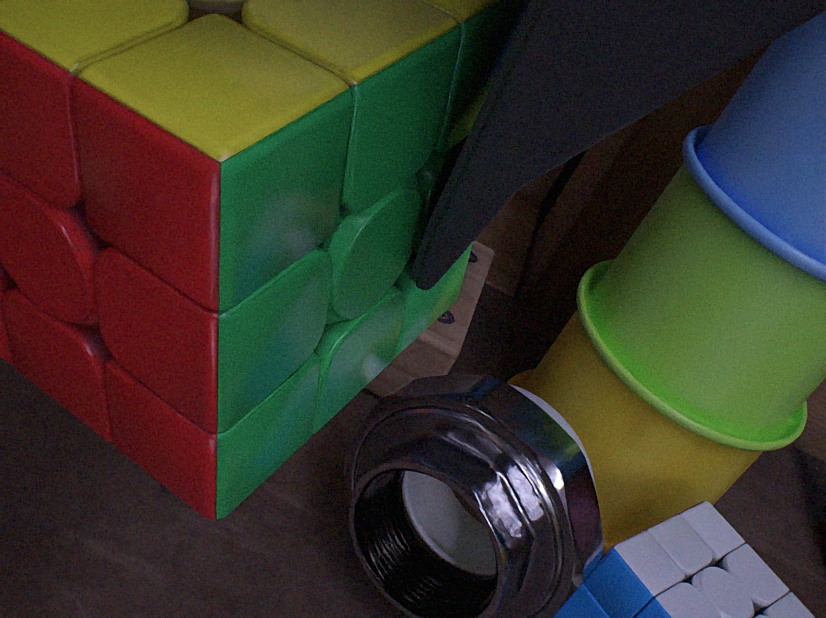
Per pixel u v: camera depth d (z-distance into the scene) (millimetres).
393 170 102
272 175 82
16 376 301
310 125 83
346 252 104
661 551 279
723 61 70
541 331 456
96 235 97
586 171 473
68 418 296
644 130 415
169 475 112
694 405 314
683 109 406
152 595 262
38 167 92
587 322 331
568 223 448
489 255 413
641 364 318
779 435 332
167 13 90
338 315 110
